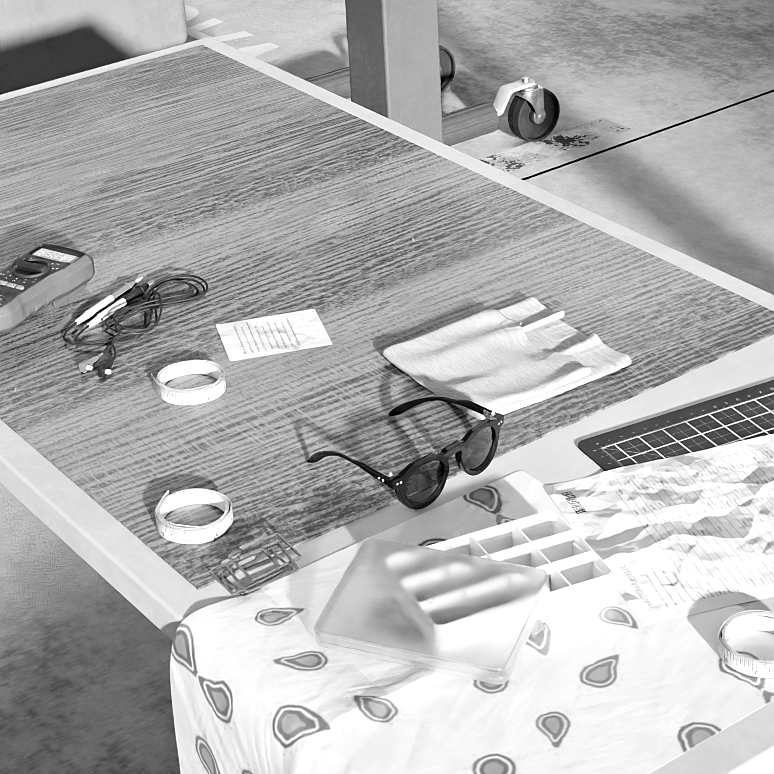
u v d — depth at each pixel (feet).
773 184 13.268
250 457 5.661
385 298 6.521
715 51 15.634
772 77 15.055
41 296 6.472
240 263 6.822
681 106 14.623
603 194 13.273
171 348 6.287
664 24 16.273
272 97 8.248
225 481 5.552
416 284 6.602
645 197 13.192
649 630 4.837
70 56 11.982
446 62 15.067
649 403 5.828
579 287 6.516
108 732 8.491
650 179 13.454
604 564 4.942
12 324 6.367
